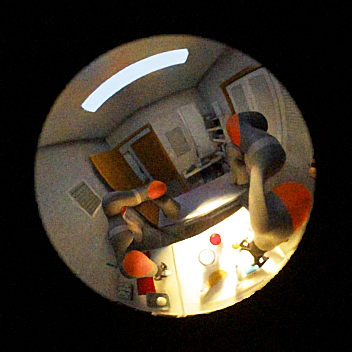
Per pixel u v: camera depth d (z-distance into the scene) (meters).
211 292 0.169
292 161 0.410
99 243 0.501
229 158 0.663
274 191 0.116
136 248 0.882
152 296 0.213
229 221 0.516
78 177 0.622
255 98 0.498
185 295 0.200
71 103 0.233
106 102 0.587
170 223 0.794
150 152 2.872
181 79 0.856
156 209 1.895
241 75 0.396
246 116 0.229
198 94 1.316
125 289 0.244
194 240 0.536
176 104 1.382
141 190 0.622
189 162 1.976
